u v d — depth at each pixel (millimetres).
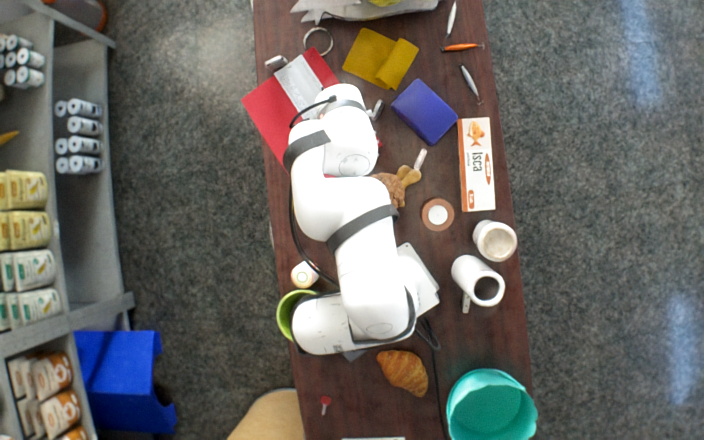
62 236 1921
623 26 2141
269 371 1959
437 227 1038
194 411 1930
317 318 659
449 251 1135
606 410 1937
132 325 1974
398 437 1080
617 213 2043
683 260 2017
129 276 2001
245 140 2076
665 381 1950
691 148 2077
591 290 2004
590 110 2095
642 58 2124
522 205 2048
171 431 1739
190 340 1971
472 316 1117
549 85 2107
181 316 1983
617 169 2066
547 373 1961
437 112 1085
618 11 2149
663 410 1933
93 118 1958
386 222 651
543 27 2138
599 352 1971
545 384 1955
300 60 1182
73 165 1790
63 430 1339
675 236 2030
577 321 1988
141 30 2135
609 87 2108
